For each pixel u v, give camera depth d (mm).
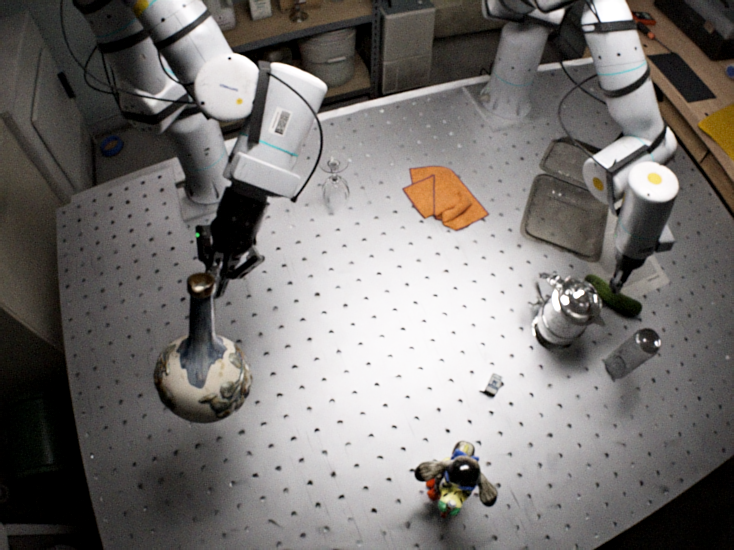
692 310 1208
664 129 902
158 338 1143
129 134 2489
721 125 1440
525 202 1345
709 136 1428
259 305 1189
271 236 1276
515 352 1151
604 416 1081
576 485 1010
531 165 1405
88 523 1619
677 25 1700
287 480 1009
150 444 1028
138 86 894
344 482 1012
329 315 1183
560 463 1033
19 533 1181
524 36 1227
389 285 1222
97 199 1323
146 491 980
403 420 1075
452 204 1303
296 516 976
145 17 700
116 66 850
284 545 946
